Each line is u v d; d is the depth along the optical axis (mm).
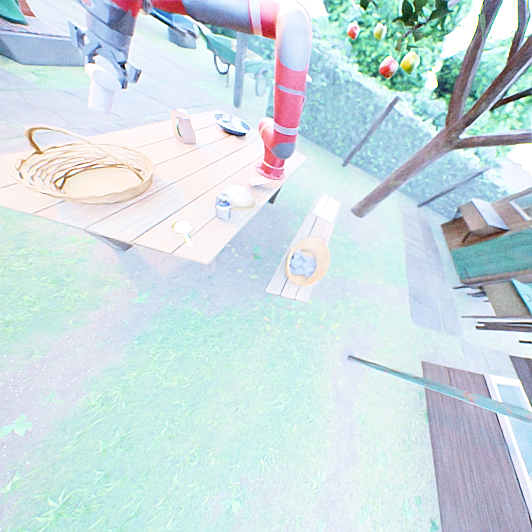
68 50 1700
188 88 2516
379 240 2554
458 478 1119
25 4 1557
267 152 993
